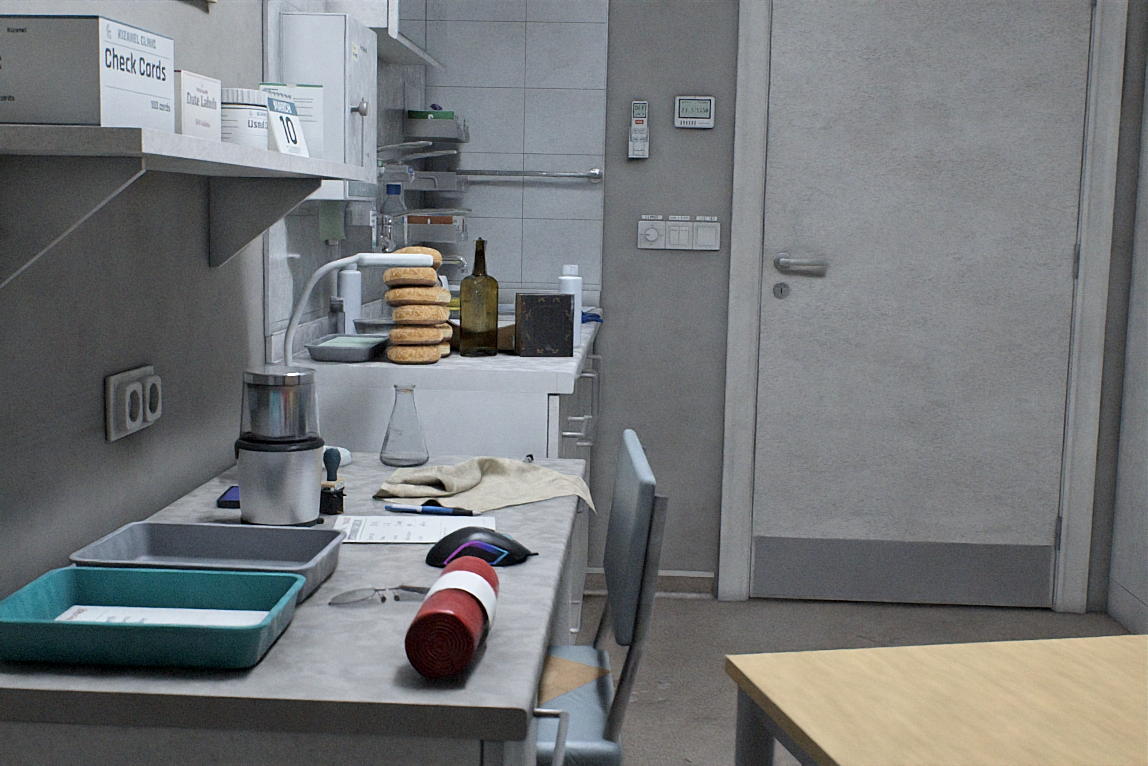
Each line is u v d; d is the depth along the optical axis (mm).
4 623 1228
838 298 4118
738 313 4124
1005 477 4158
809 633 3912
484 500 1990
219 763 1193
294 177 2065
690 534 4231
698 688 3433
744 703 1351
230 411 2254
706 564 4240
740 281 4113
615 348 4174
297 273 2631
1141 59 3996
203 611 1391
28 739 1199
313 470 1776
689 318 4152
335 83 2459
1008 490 4162
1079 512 4147
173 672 1236
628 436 2086
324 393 2453
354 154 2532
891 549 4201
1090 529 4146
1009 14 3996
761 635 3883
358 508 1935
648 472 1792
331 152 2474
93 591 1407
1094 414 4104
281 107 2012
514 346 2708
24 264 1373
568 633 2375
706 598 4239
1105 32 3979
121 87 1294
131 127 1231
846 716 1214
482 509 1939
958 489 4169
